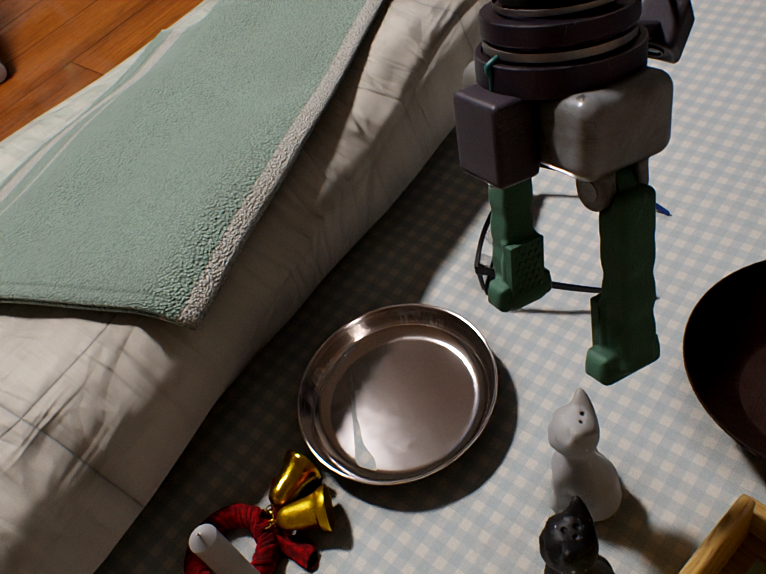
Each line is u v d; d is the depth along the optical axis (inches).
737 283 22.92
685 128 29.72
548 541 16.97
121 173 27.09
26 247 25.53
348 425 24.77
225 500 24.26
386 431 24.29
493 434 23.50
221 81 29.62
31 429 20.87
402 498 22.87
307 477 23.05
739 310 23.11
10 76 88.92
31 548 20.22
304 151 26.05
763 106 29.55
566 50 11.50
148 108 29.39
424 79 28.50
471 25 30.25
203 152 26.12
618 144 11.78
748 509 18.27
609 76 11.64
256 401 26.22
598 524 21.13
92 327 22.69
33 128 34.65
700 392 21.08
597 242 27.36
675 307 24.90
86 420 20.99
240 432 25.60
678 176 28.35
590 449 18.54
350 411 25.08
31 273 24.23
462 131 12.81
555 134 12.01
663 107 11.94
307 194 25.37
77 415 20.83
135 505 21.93
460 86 30.38
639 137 11.95
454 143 32.47
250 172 24.47
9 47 93.36
